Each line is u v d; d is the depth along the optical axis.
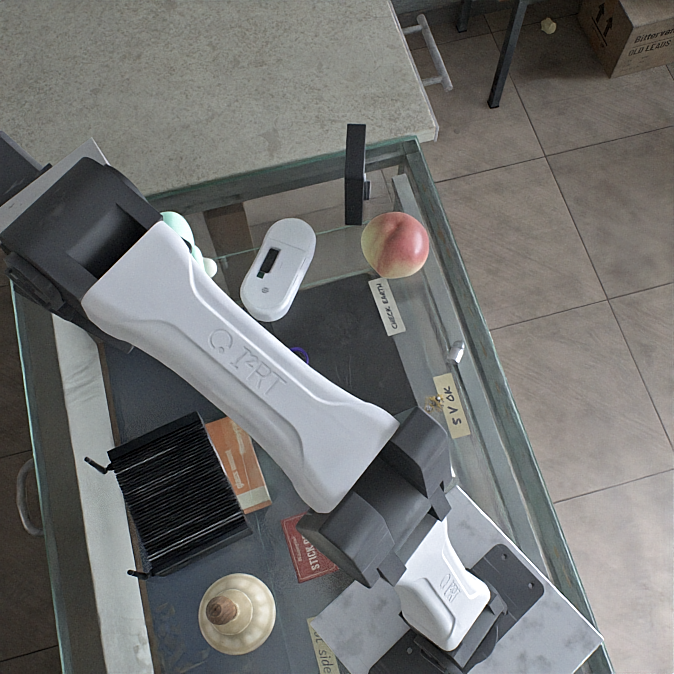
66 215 0.428
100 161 0.458
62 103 1.086
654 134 2.204
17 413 1.905
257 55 1.117
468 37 2.330
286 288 0.945
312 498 0.431
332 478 0.428
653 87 2.263
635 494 1.837
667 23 2.108
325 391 0.439
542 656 0.814
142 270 0.431
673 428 1.896
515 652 0.816
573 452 1.874
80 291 0.421
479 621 0.695
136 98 1.090
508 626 0.816
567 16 2.358
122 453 0.863
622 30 2.133
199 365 0.429
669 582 1.766
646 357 1.962
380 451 0.476
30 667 1.699
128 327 0.428
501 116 2.225
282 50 1.121
